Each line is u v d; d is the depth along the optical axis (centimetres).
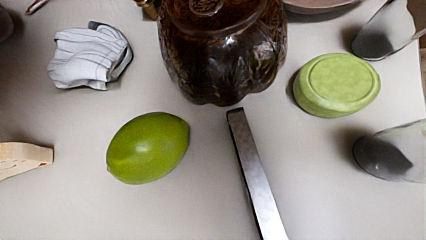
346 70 15.7
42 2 28.3
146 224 15.8
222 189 16.0
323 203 14.7
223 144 17.4
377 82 15.1
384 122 16.3
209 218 15.3
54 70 19.4
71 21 26.9
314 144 16.3
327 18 21.1
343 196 14.7
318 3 21.5
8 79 24.1
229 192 15.8
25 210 17.8
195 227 15.2
